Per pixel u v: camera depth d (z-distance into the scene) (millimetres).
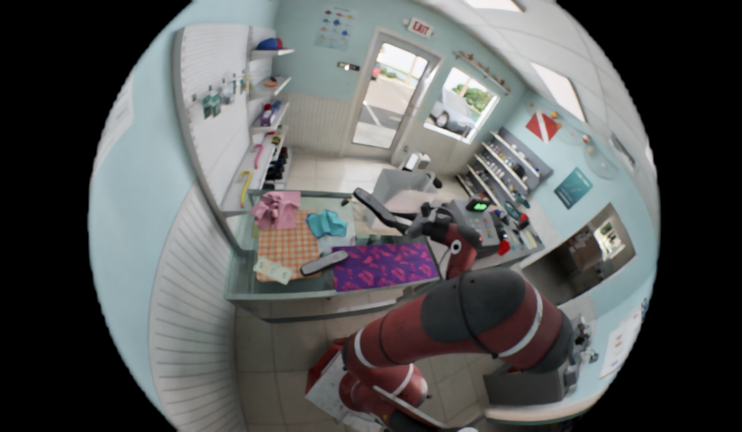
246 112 1165
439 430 160
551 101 1769
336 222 863
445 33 1485
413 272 841
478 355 1503
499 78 1966
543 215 2316
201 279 738
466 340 147
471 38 1517
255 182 1181
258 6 581
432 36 1499
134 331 161
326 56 1598
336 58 1648
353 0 1057
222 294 983
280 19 1051
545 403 594
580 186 1652
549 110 1909
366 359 292
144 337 204
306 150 2650
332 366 592
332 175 2564
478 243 514
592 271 2571
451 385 1244
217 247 985
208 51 390
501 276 151
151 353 201
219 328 833
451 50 1696
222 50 497
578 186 1686
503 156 2971
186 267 606
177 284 512
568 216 1883
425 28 1407
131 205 252
